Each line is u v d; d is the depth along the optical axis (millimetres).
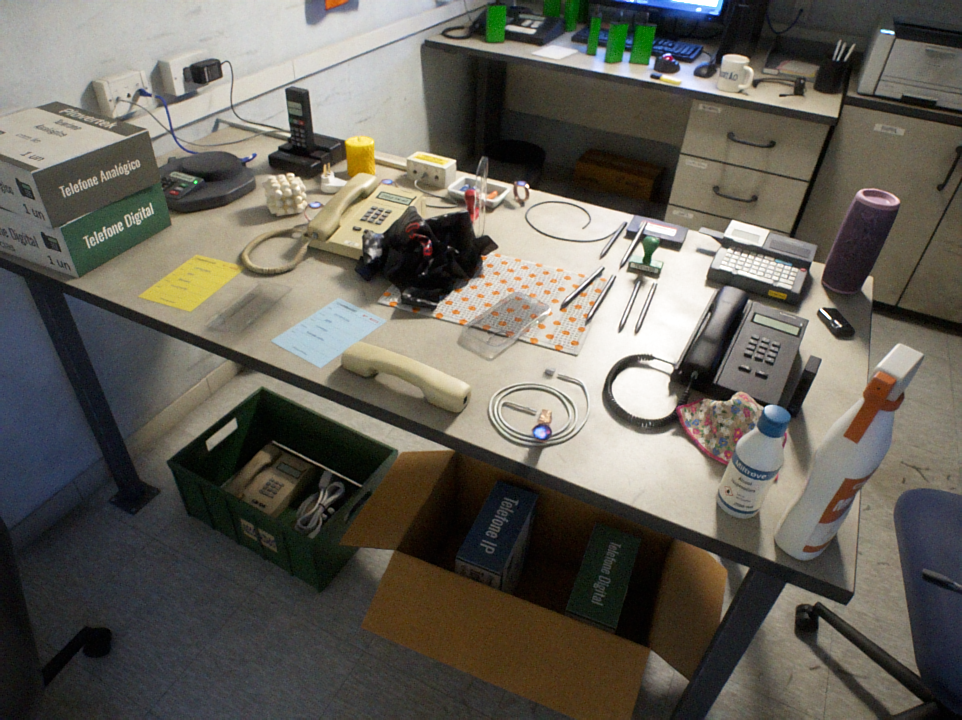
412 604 1228
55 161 1029
